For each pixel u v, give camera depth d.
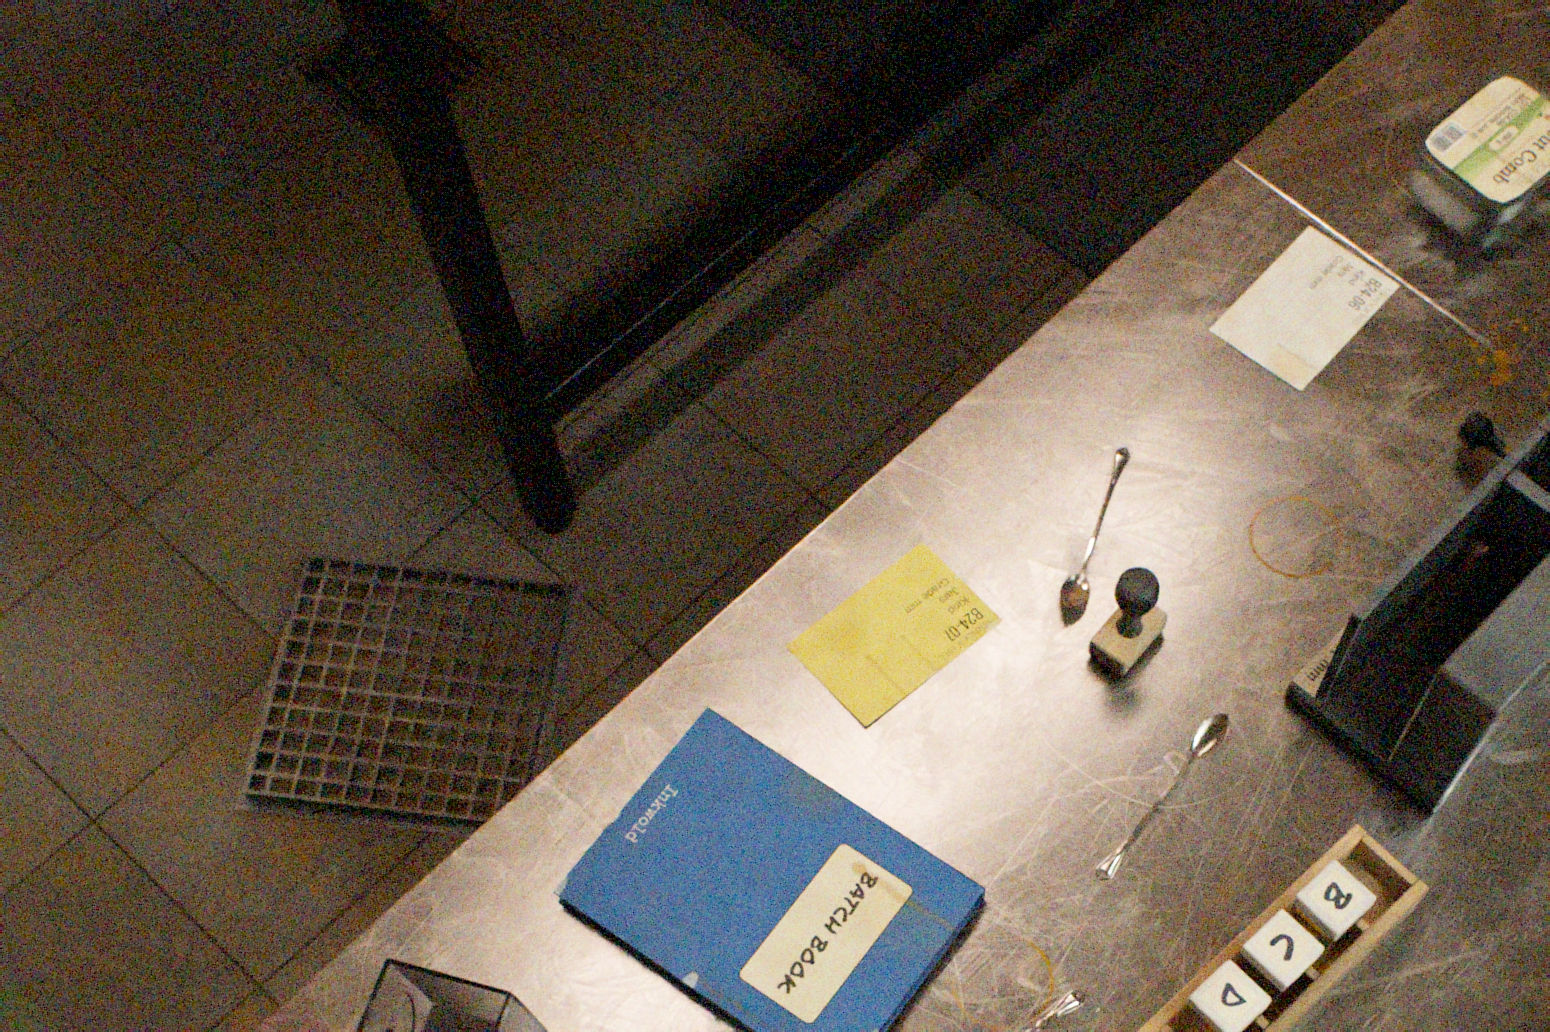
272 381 2.195
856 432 2.186
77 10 2.377
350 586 2.105
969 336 2.234
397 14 1.432
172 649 2.075
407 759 2.035
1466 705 0.977
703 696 1.107
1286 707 1.112
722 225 2.006
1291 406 1.183
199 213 2.274
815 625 1.123
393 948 1.051
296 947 1.961
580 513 2.143
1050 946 1.058
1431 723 1.014
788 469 2.167
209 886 1.982
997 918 1.063
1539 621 0.980
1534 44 1.286
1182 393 1.185
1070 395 1.183
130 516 2.130
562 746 2.044
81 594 2.096
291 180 2.293
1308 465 1.169
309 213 2.277
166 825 2.004
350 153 2.308
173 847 1.996
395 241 2.265
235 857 1.993
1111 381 1.187
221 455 2.160
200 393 2.187
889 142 2.089
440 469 2.159
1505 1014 1.050
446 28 2.378
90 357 2.201
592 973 1.048
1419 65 1.278
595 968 1.049
